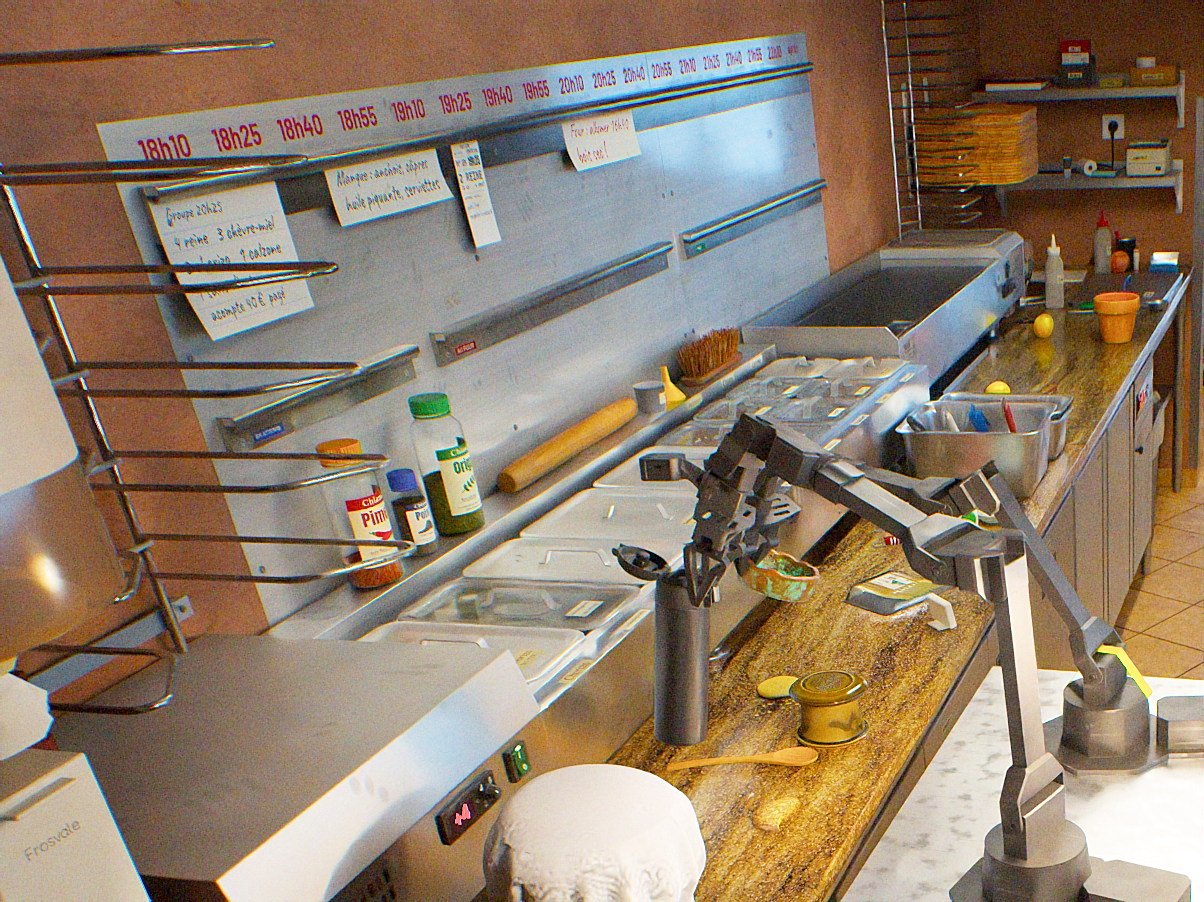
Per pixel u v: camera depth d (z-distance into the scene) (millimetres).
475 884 1688
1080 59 5087
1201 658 4504
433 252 2250
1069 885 1674
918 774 2328
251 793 1459
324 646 1787
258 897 1355
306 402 1973
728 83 3170
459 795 1641
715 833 1947
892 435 3110
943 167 4337
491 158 2362
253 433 1895
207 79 1787
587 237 2695
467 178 2302
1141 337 4446
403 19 2138
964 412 3276
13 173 1495
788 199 3555
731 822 1970
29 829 1051
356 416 2105
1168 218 5451
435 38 2214
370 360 2100
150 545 1714
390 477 2121
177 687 1698
